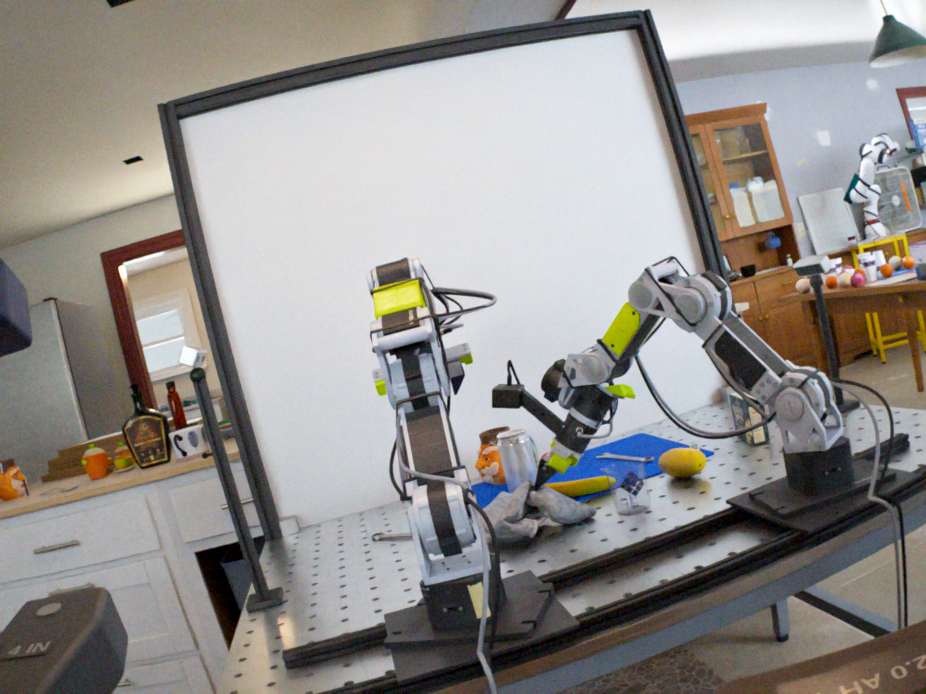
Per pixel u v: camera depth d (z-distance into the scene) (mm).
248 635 1015
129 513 1676
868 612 1404
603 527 1117
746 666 1737
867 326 5077
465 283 1692
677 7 3586
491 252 1702
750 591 789
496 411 1703
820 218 5424
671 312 994
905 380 4062
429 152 1678
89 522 1662
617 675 1909
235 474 1712
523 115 1714
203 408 1130
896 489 820
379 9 2855
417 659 761
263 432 1618
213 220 1599
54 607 147
